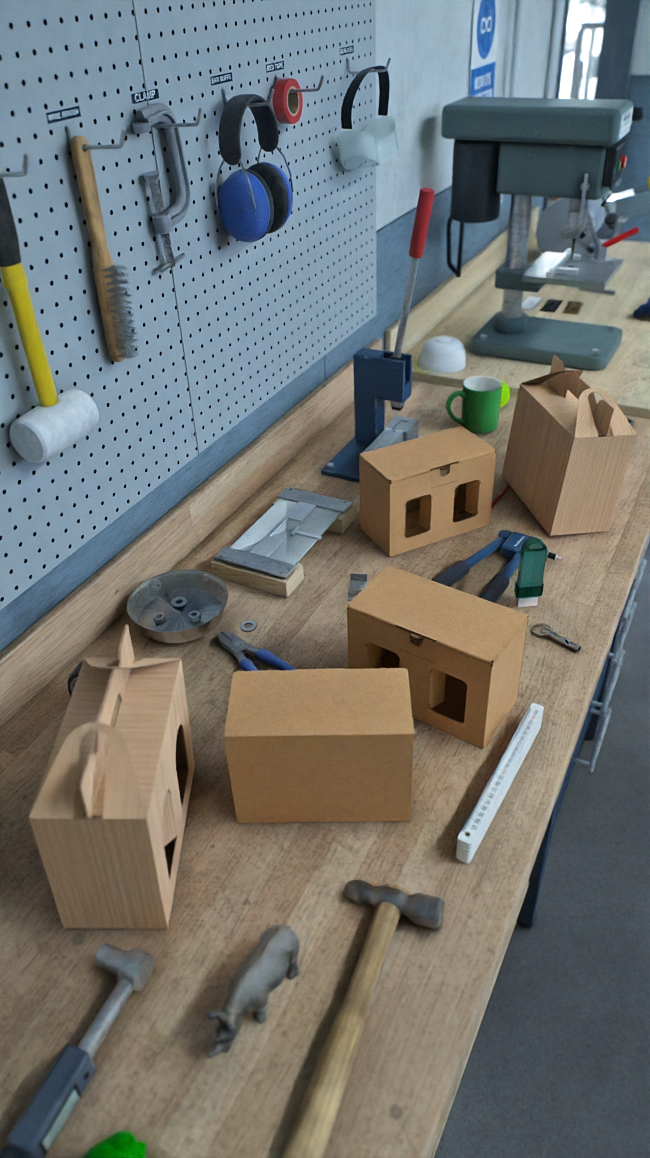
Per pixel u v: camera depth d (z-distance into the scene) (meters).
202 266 1.246
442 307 2.243
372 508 1.384
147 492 1.259
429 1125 0.708
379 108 1.571
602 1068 1.572
